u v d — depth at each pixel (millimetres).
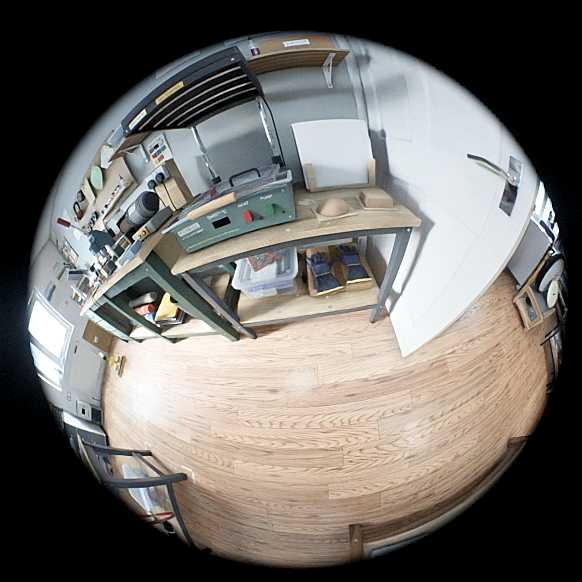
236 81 136
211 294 681
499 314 667
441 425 491
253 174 538
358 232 447
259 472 564
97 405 738
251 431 739
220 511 308
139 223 449
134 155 316
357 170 530
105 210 475
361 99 318
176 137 401
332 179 568
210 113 291
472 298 287
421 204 432
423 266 539
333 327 1044
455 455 304
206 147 525
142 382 1026
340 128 401
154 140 343
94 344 1132
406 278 705
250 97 270
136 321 850
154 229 468
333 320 1073
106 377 1120
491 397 394
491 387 435
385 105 254
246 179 509
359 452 566
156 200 441
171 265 1220
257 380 933
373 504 299
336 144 457
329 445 630
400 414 633
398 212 411
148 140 320
